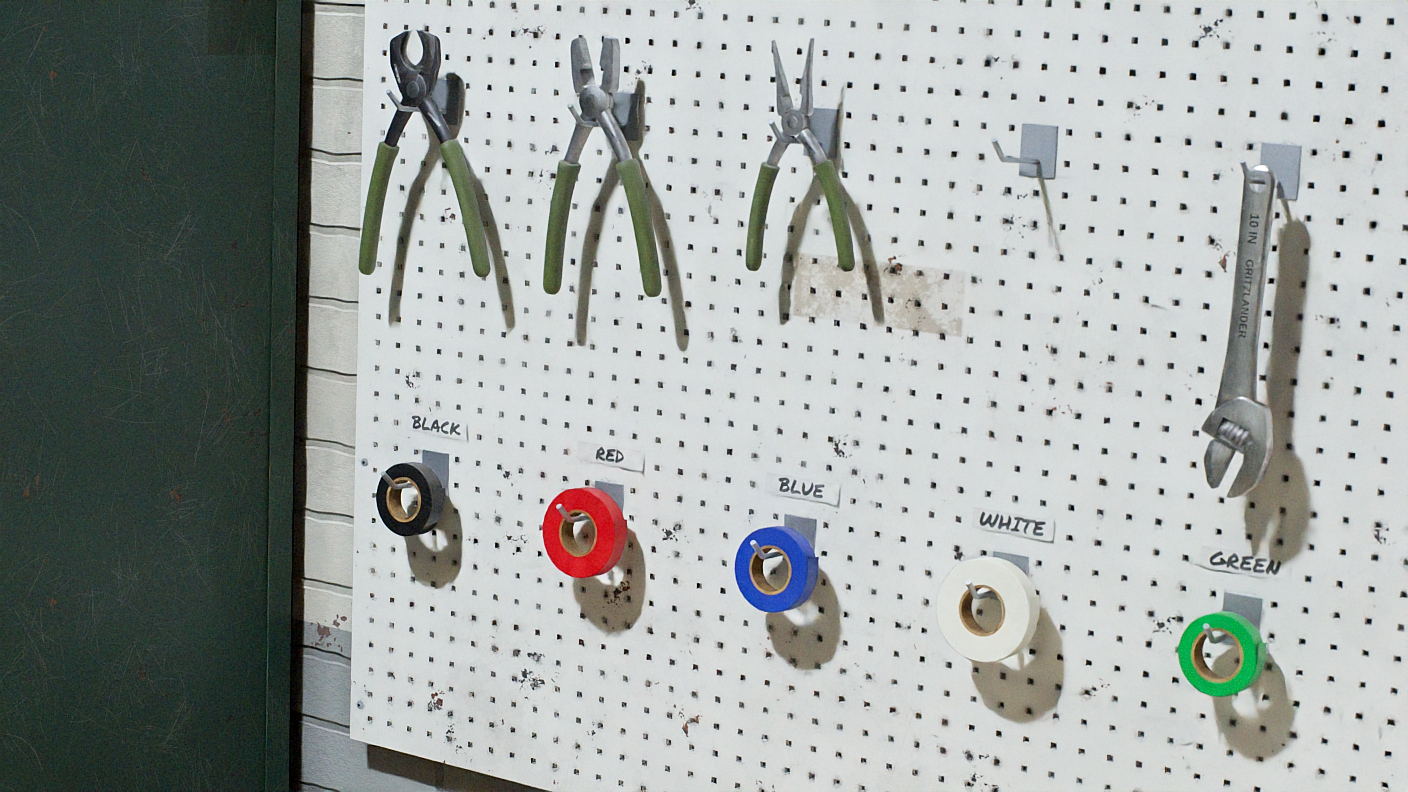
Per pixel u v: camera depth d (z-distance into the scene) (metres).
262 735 2.487
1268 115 1.873
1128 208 1.944
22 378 2.152
